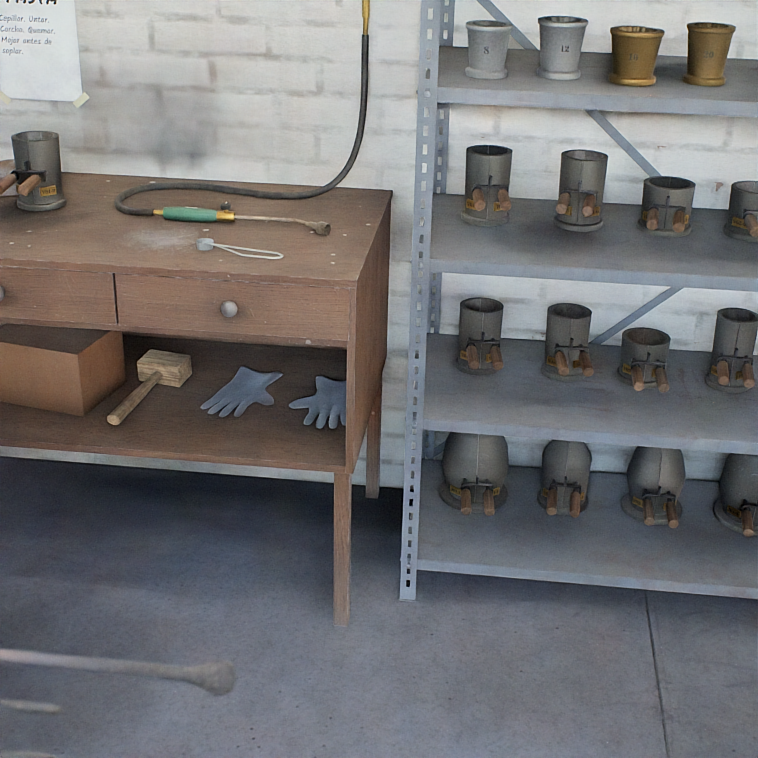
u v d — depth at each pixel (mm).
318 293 2363
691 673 2614
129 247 2488
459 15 2749
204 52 2864
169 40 2857
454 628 2743
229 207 2629
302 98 2881
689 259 2498
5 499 3219
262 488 3302
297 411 2780
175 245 2506
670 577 2743
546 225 2692
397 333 3113
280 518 3162
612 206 2842
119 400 2811
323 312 2380
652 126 2804
